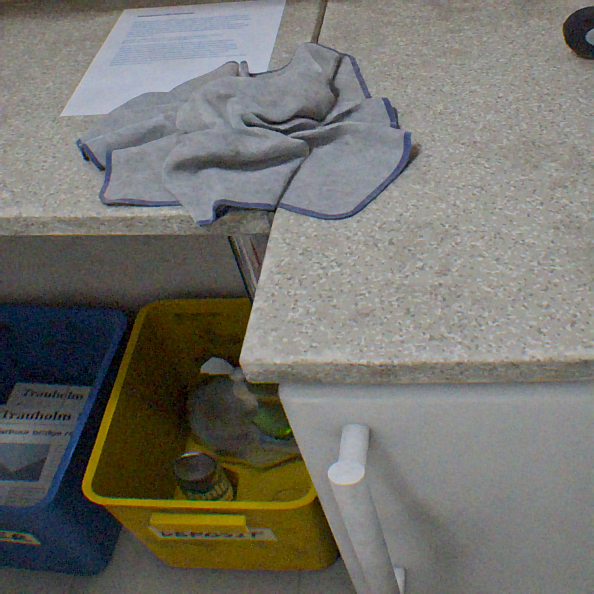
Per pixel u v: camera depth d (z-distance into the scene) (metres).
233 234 0.722
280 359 0.560
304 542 1.149
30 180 0.762
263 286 0.621
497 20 0.929
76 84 0.902
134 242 1.386
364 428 0.610
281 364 0.560
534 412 0.588
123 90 0.881
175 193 0.712
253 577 1.231
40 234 0.733
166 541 1.175
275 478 1.384
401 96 0.820
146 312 1.392
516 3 0.958
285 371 0.564
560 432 0.602
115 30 1.001
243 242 0.741
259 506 1.060
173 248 1.387
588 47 0.825
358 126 0.732
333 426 0.616
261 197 0.690
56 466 1.337
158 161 0.751
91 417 1.244
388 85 0.839
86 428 1.225
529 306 0.577
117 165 0.751
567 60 0.845
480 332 0.562
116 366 1.344
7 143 0.818
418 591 0.814
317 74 0.795
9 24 1.047
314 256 0.643
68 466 1.160
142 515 1.114
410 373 0.556
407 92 0.825
